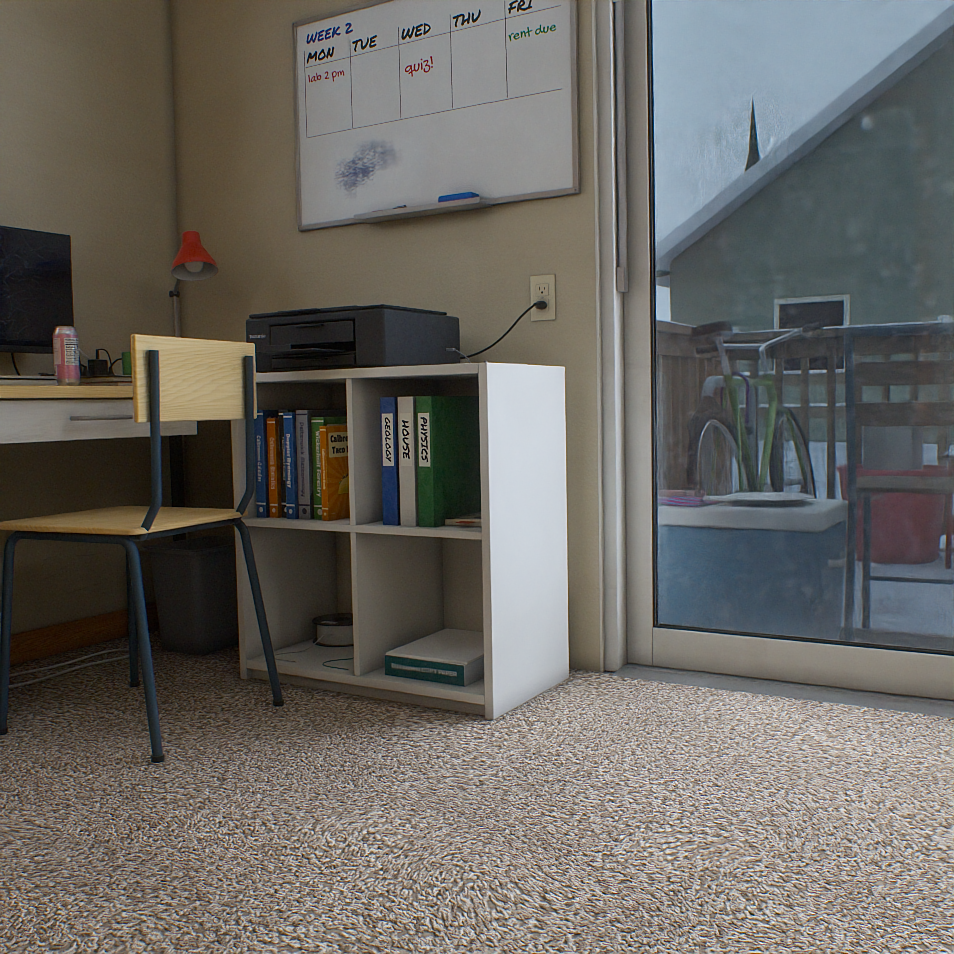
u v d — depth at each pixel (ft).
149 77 10.186
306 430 8.112
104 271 9.766
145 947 4.175
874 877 4.662
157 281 10.339
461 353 8.188
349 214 9.359
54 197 9.261
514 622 7.410
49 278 8.676
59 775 6.201
